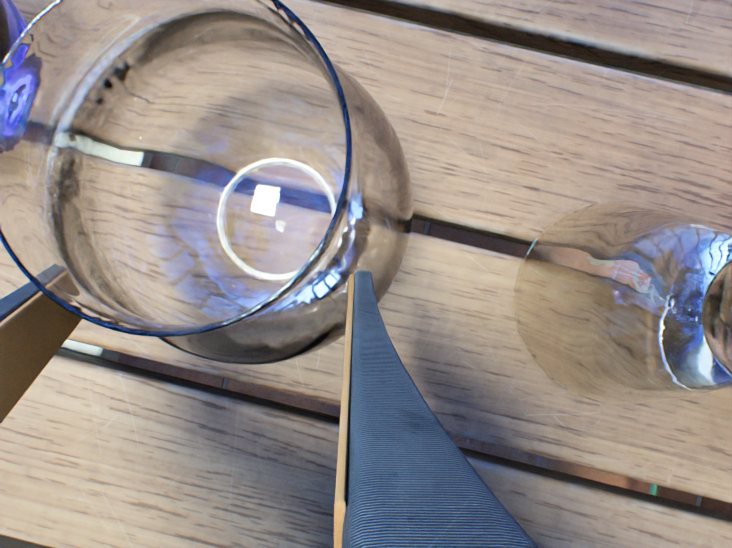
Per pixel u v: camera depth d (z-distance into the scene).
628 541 0.205
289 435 0.209
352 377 0.088
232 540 0.208
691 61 0.209
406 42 0.211
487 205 0.209
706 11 0.209
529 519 0.206
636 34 0.209
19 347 0.105
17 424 0.211
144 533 0.209
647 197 0.208
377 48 0.211
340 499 0.065
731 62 0.208
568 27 0.210
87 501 0.210
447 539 0.058
